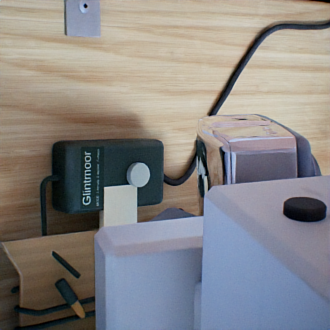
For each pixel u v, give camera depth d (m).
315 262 0.077
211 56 0.476
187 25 0.460
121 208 0.400
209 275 0.104
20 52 0.378
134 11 0.429
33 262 0.369
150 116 0.442
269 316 0.084
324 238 0.084
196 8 0.464
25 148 0.383
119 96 0.425
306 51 0.545
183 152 0.462
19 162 0.381
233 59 0.490
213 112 0.474
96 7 0.408
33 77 0.384
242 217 0.093
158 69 0.444
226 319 0.099
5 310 0.379
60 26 0.394
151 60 0.440
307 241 0.083
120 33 0.423
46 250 0.374
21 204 0.383
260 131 0.149
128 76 0.429
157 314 0.114
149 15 0.438
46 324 0.367
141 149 0.409
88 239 0.392
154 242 0.112
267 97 0.516
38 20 0.385
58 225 0.400
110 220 0.395
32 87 0.384
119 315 0.112
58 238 0.379
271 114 0.520
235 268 0.094
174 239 0.113
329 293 0.071
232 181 0.137
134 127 0.434
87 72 0.408
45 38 0.388
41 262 0.373
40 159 0.390
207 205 0.103
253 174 0.137
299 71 0.540
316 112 0.557
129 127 0.431
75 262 0.387
